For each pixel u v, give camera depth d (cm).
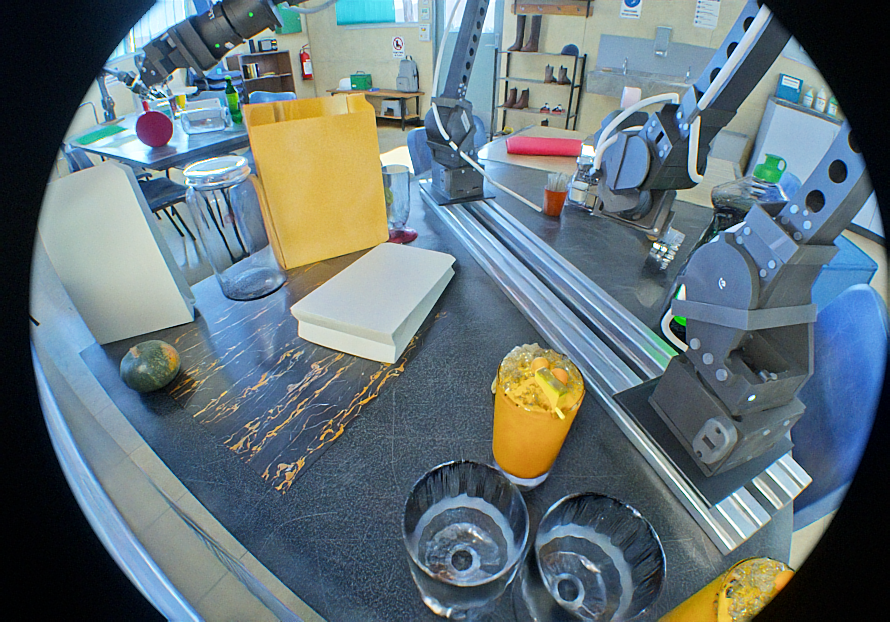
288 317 55.4
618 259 71.2
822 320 60.2
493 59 410.8
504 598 27.8
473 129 75.8
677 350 51.1
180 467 35.5
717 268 28.7
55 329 157.8
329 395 44.0
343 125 58.6
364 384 45.4
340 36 485.1
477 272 66.5
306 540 30.9
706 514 31.3
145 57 33.7
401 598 27.7
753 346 32.3
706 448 29.9
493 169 114.0
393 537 31.6
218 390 43.9
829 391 51.0
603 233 80.0
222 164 50.3
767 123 281.0
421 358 49.3
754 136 317.3
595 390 43.7
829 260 23.7
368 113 59.9
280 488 34.6
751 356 32.6
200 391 43.6
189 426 39.6
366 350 48.4
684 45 308.3
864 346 47.1
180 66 44.0
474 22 67.1
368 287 54.4
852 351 49.8
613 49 341.3
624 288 63.3
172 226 248.9
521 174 110.7
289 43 490.5
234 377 45.7
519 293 56.3
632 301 60.3
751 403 28.6
